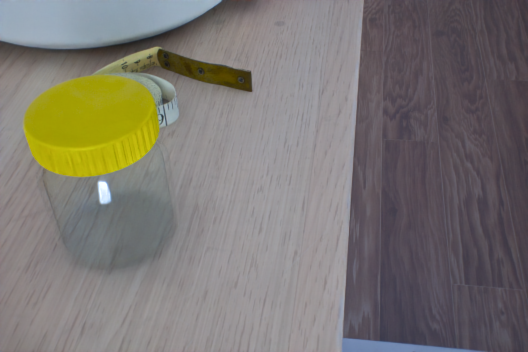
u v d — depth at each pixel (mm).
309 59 490
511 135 1797
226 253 352
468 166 1711
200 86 469
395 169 1713
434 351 1308
